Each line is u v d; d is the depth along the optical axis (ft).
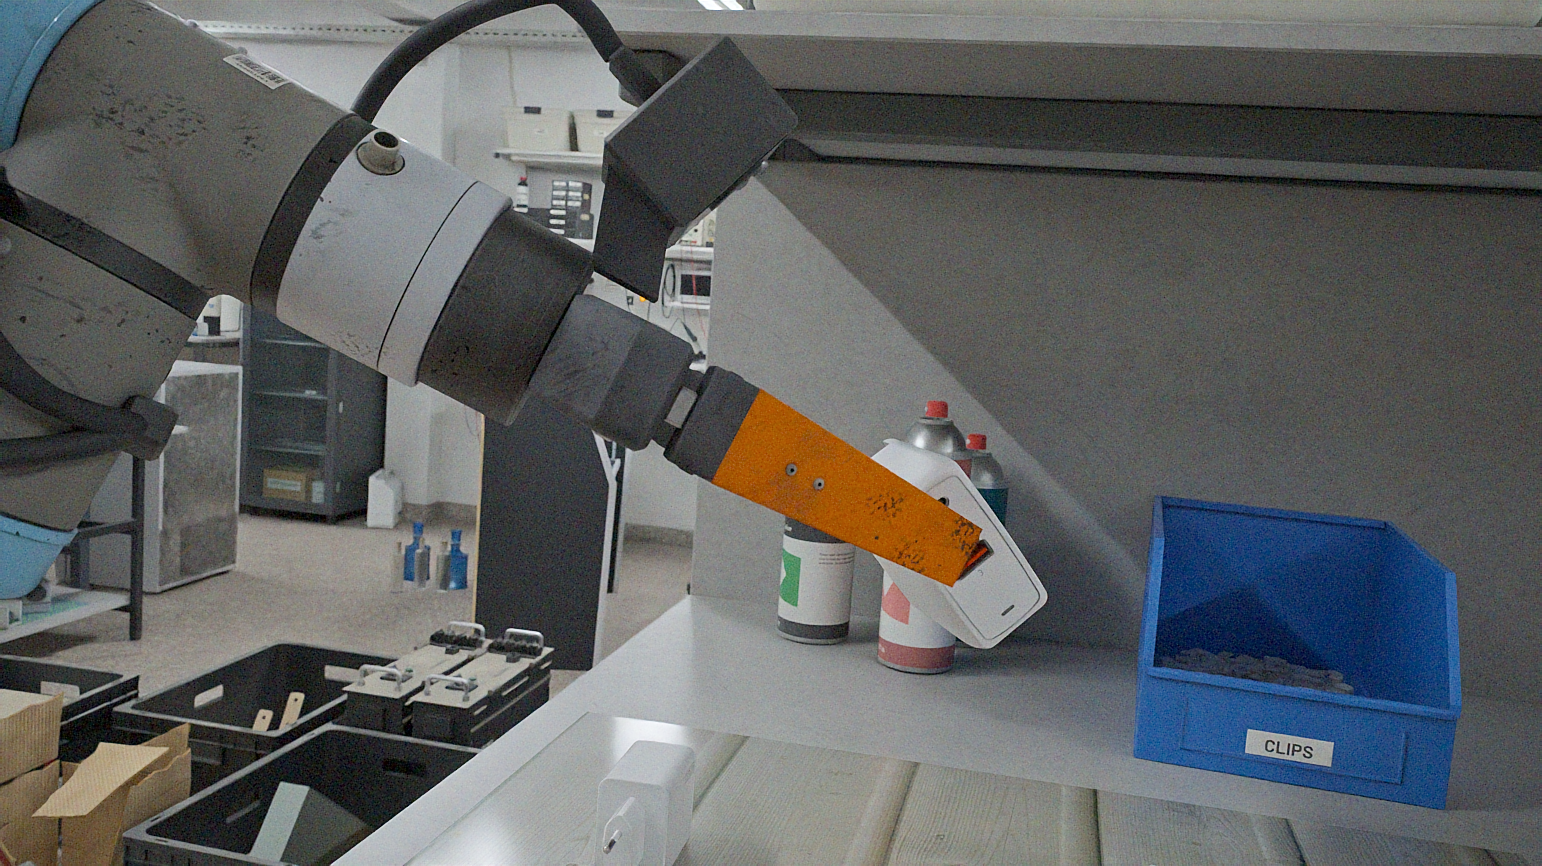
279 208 1.077
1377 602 3.625
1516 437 3.568
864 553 4.029
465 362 1.129
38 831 8.183
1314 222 3.639
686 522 20.788
